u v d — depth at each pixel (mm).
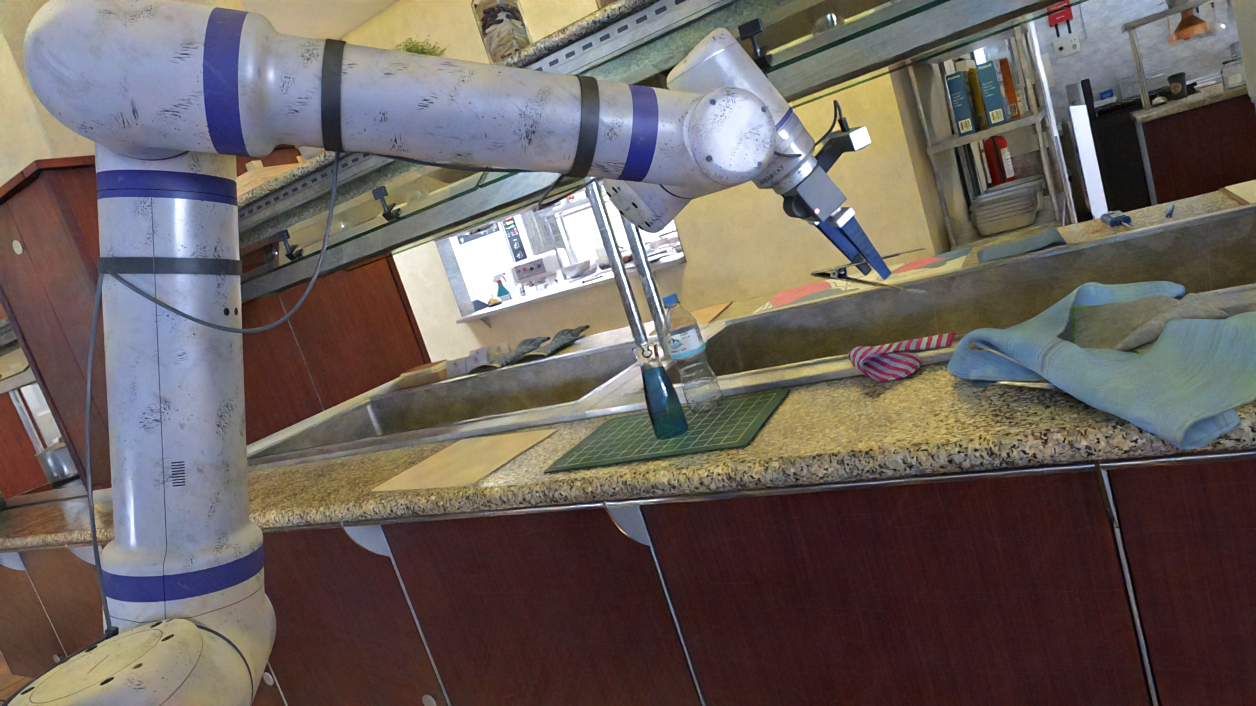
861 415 1041
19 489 4772
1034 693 1115
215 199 802
